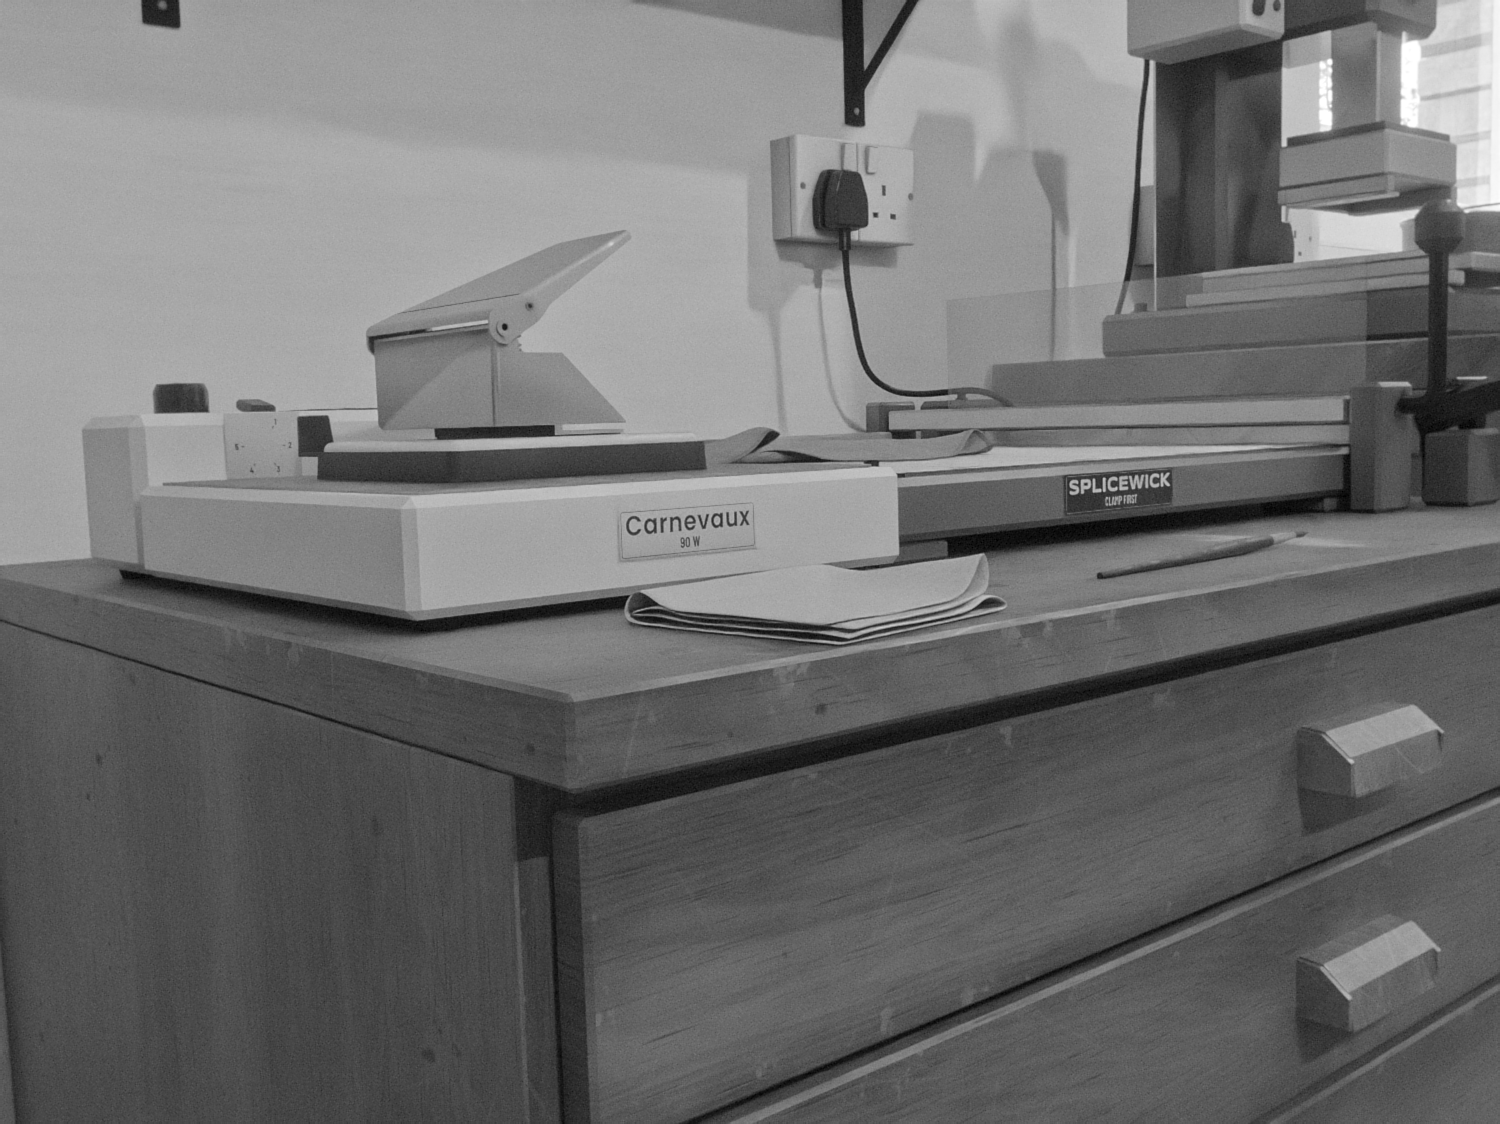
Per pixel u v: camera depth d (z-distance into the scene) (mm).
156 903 687
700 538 609
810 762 496
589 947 437
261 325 1013
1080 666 557
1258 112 1407
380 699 496
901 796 518
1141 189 1630
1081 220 1579
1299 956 701
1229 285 1324
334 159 1040
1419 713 731
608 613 584
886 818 514
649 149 1213
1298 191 1310
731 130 1267
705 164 1251
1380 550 737
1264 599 637
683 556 604
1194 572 665
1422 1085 792
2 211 905
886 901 516
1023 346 1530
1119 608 571
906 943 524
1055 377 1421
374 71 1056
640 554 590
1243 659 671
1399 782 756
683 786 469
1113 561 723
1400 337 1191
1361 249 2202
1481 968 831
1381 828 746
